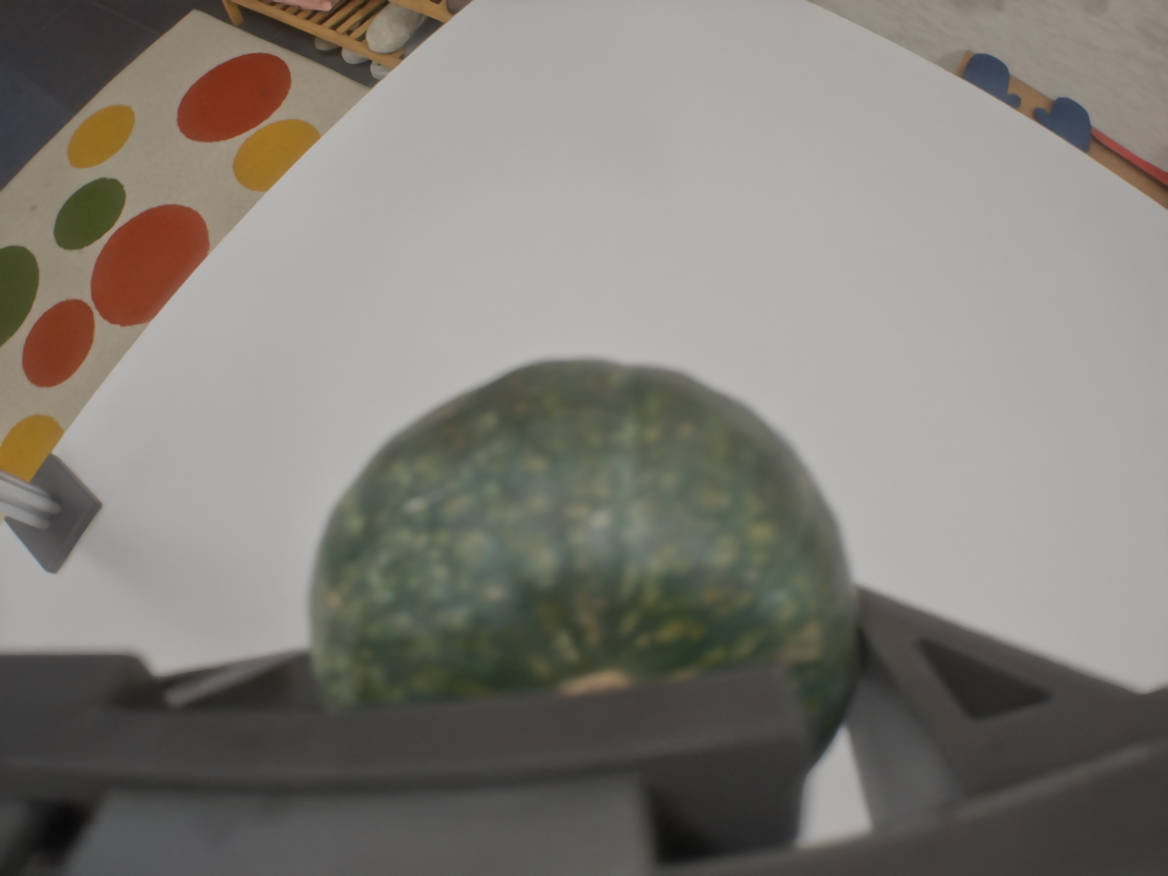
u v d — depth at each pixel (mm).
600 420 76
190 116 1465
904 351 458
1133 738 63
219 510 418
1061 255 489
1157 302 478
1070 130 847
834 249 485
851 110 533
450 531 71
